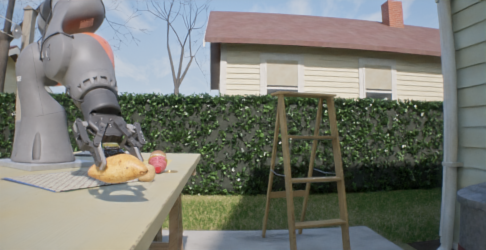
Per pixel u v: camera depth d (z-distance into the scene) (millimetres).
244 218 3400
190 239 2727
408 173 4920
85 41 682
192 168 1397
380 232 2839
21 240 359
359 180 4869
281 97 2396
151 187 804
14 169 995
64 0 746
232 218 3408
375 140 4867
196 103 4707
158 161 1068
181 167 1276
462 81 1775
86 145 564
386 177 4875
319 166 4832
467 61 1723
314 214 3615
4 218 442
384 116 4888
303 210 2841
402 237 2653
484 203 965
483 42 1589
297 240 2725
